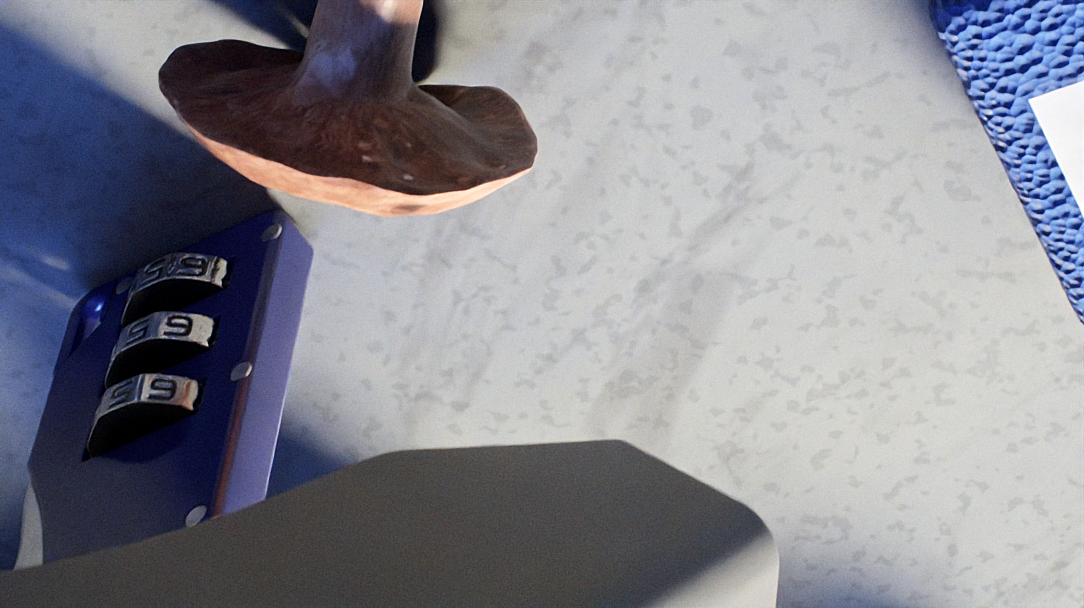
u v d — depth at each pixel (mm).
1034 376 297
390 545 166
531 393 305
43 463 277
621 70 272
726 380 301
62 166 287
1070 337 293
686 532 182
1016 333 293
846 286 290
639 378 302
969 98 249
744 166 280
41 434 281
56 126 283
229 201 288
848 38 268
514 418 308
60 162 286
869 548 318
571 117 277
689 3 266
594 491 186
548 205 285
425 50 273
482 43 271
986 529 315
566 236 288
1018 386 299
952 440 305
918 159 278
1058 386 298
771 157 279
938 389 300
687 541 181
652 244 288
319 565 160
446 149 250
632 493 188
